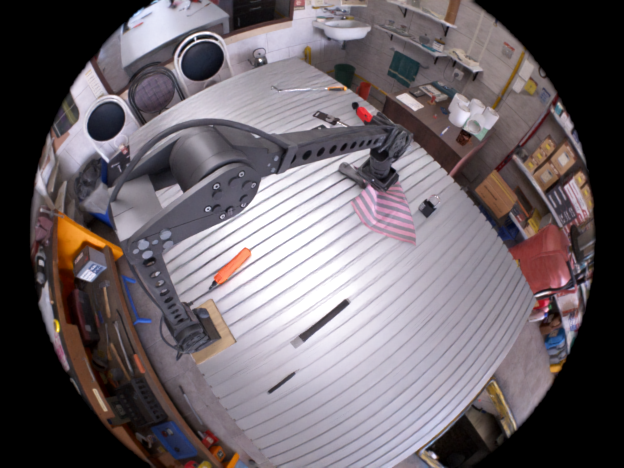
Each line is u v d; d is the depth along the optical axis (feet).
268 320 1.934
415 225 2.264
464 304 1.935
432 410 1.526
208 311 1.857
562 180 2.504
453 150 3.079
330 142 0.911
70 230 2.736
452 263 2.105
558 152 2.198
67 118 2.164
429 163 2.655
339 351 1.801
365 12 4.426
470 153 3.358
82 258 3.053
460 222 2.290
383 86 6.296
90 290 3.420
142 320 3.783
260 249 2.148
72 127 2.607
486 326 1.828
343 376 1.714
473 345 1.761
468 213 2.340
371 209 2.208
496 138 4.061
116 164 3.835
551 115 2.150
